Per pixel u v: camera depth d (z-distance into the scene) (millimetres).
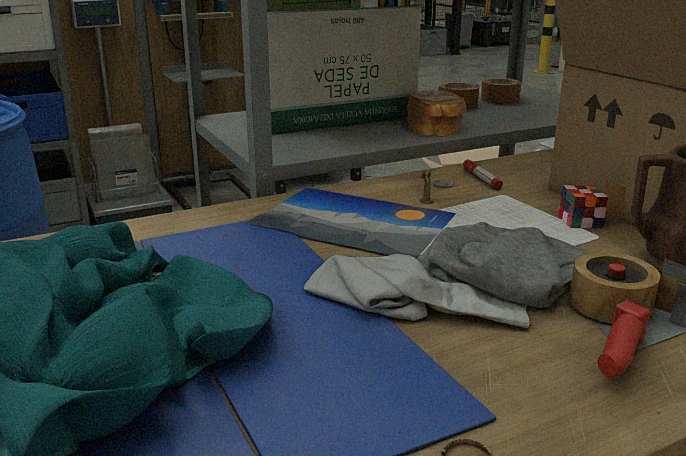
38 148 2965
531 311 857
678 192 896
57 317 679
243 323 737
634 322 749
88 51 3494
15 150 1746
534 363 751
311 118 1485
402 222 1119
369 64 1503
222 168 4103
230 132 1473
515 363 751
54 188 3071
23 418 554
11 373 655
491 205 1195
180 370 667
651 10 957
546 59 7260
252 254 997
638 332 740
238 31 3824
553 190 1264
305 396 688
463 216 1147
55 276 696
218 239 1046
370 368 734
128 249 908
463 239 992
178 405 673
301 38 1406
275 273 941
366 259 923
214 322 734
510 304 863
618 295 802
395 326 814
